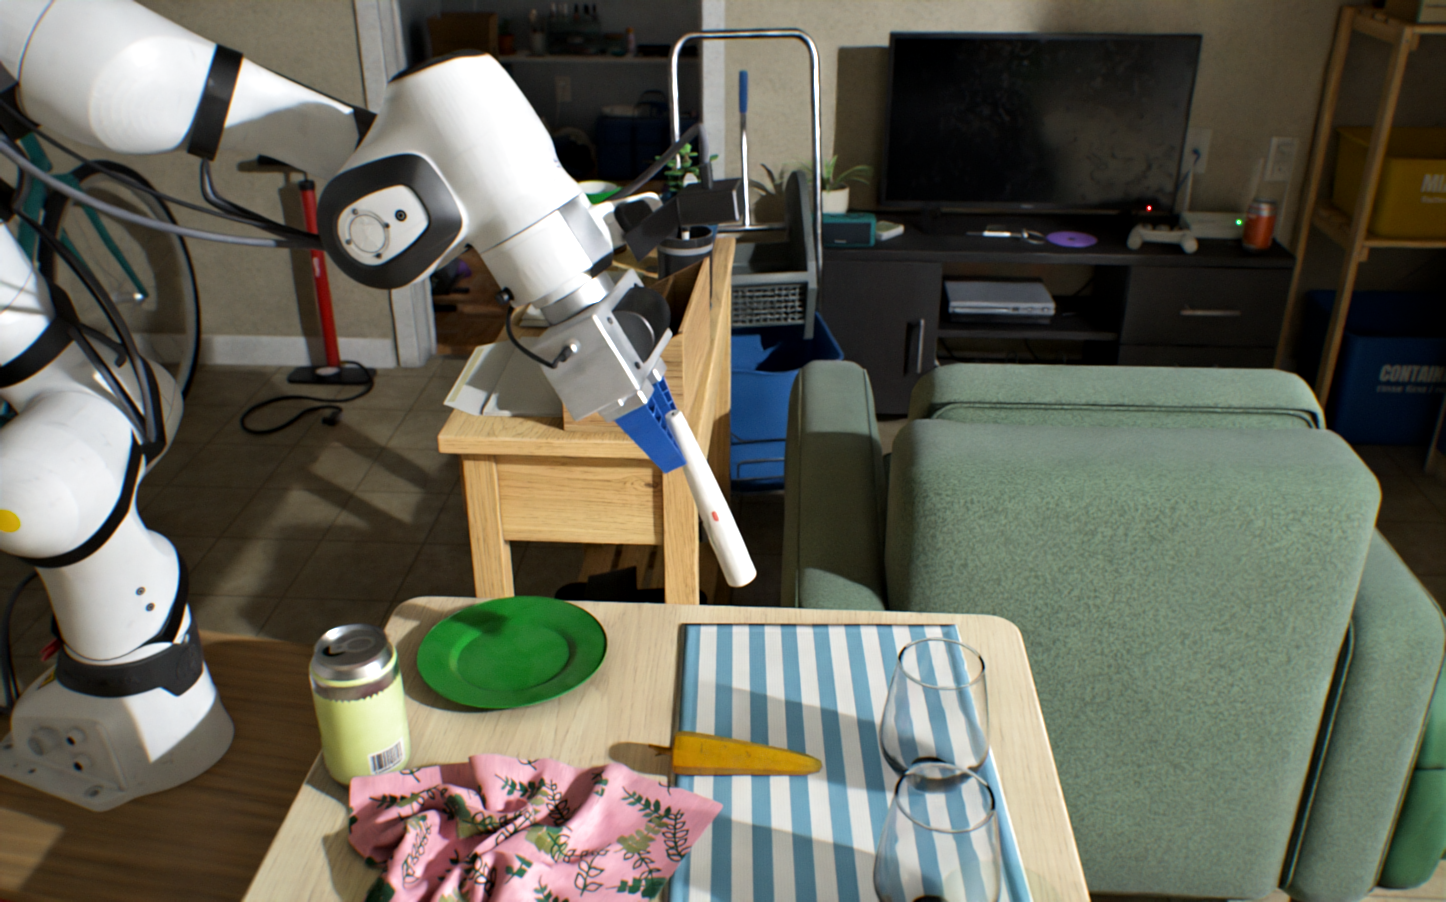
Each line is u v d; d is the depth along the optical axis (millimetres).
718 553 1006
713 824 956
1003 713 1077
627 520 1491
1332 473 1395
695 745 993
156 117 903
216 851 1133
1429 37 3103
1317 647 1474
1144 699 1517
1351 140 3060
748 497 2960
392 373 3624
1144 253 2998
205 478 3047
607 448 1418
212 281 3588
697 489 976
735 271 2886
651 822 958
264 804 1187
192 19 3266
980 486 1412
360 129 937
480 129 856
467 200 875
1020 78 3029
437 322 3991
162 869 1113
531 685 1104
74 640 1143
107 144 905
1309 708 1513
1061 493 1407
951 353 3483
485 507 1485
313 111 978
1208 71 3170
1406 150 3187
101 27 869
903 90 3058
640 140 5456
